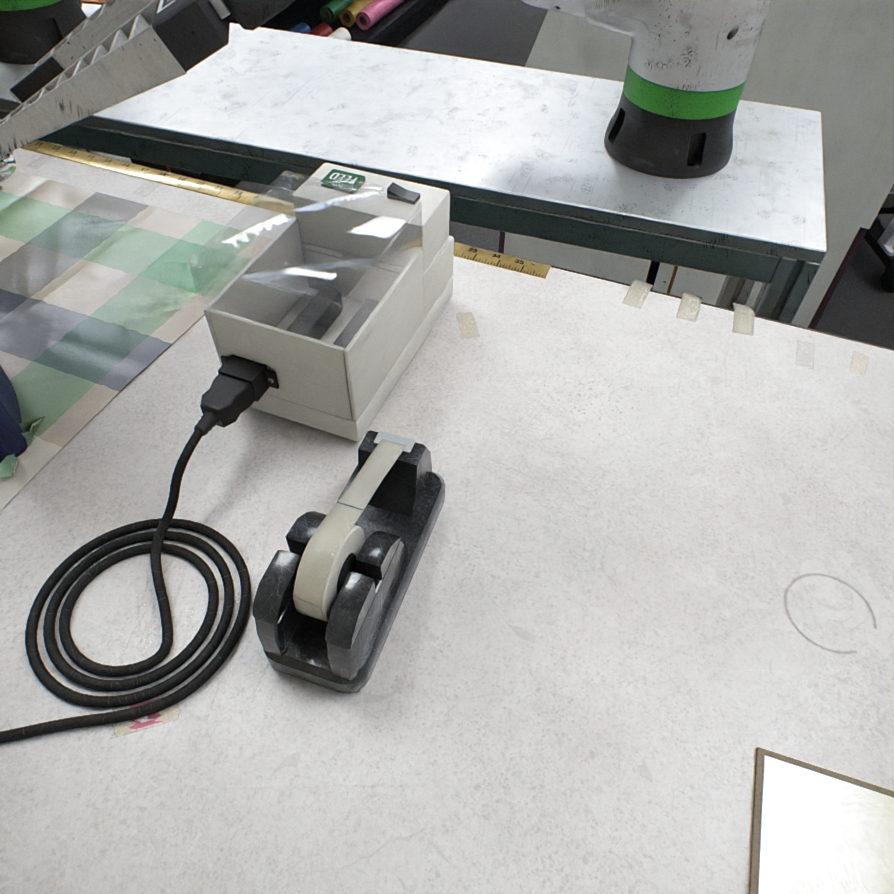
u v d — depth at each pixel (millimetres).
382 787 391
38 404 571
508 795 389
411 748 404
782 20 1407
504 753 404
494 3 3740
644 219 775
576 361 617
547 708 421
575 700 424
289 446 549
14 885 358
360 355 495
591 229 806
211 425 491
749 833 379
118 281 676
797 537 503
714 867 369
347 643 378
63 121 330
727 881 365
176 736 406
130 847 370
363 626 394
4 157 383
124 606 458
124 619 452
